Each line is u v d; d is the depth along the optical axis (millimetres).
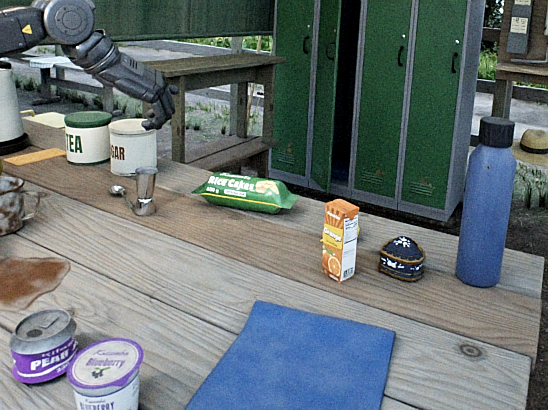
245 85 2400
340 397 493
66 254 719
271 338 574
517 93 3046
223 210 932
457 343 603
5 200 740
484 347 598
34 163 1071
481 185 711
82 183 989
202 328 588
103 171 1067
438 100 2482
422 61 2489
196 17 2343
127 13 1956
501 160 703
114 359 436
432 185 2556
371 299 685
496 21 10613
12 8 564
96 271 689
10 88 1118
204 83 2029
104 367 425
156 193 979
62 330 482
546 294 2007
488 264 726
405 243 759
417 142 2558
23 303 593
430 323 642
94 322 575
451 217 2625
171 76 1717
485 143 713
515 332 632
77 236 774
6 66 1134
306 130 2823
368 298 687
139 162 1061
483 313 671
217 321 605
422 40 2475
